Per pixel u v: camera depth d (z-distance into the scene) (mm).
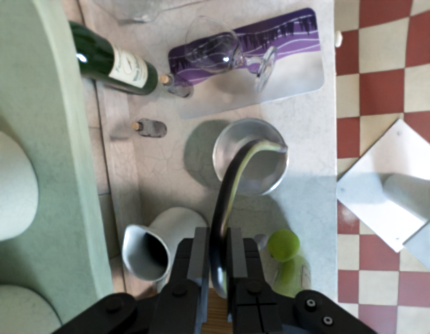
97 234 256
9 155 226
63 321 273
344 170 1360
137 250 514
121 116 623
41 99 230
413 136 1243
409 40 1192
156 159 656
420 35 1181
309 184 577
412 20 1179
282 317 84
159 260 565
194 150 628
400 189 1068
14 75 231
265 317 77
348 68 1271
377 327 1465
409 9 1177
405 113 1246
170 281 88
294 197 590
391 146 1275
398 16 1188
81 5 546
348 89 1288
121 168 621
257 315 78
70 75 229
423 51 1187
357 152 1330
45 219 254
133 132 658
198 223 562
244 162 133
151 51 610
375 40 1222
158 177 664
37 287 273
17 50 225
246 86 568
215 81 582
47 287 270
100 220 260
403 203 1023
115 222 641
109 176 604
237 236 117
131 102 645
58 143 234
